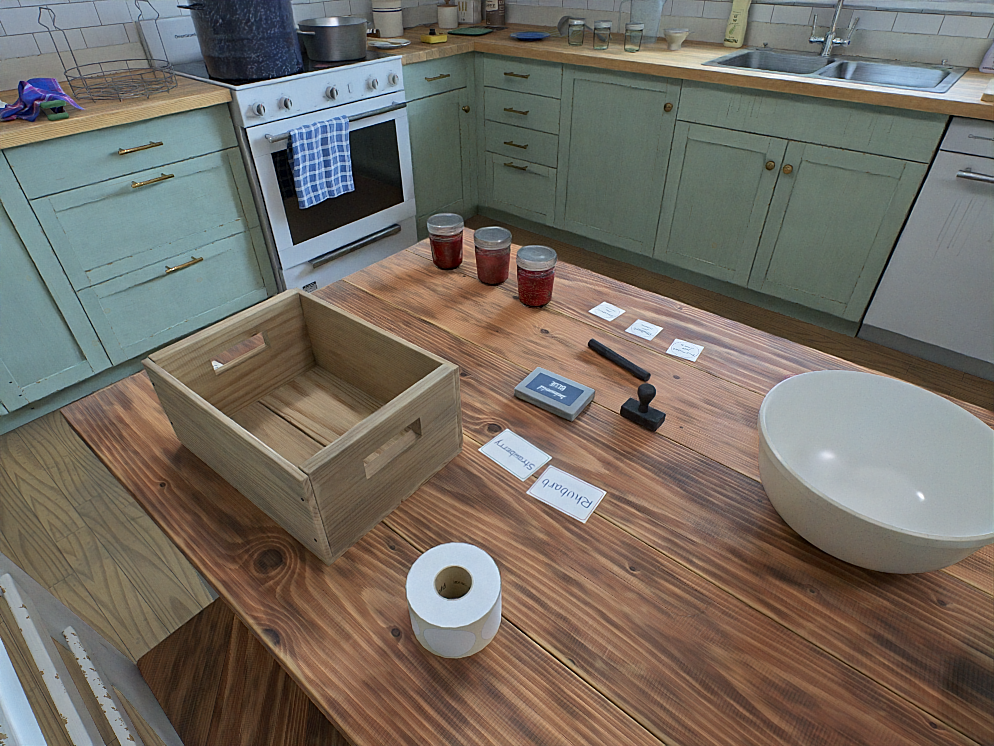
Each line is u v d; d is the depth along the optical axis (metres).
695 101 2.243
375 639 0.601
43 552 1.583
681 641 0.595
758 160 2.204
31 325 1.841
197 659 0.888
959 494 0.669
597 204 2.760
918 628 0.603
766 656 0.582
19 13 1.954
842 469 0.754
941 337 2.082
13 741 0.408
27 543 1.607
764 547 0.683
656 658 0.582
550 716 0.540
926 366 2.194
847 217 2.100
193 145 1.993
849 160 2.006
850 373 0.735
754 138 2.169
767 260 2.353
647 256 2.708
